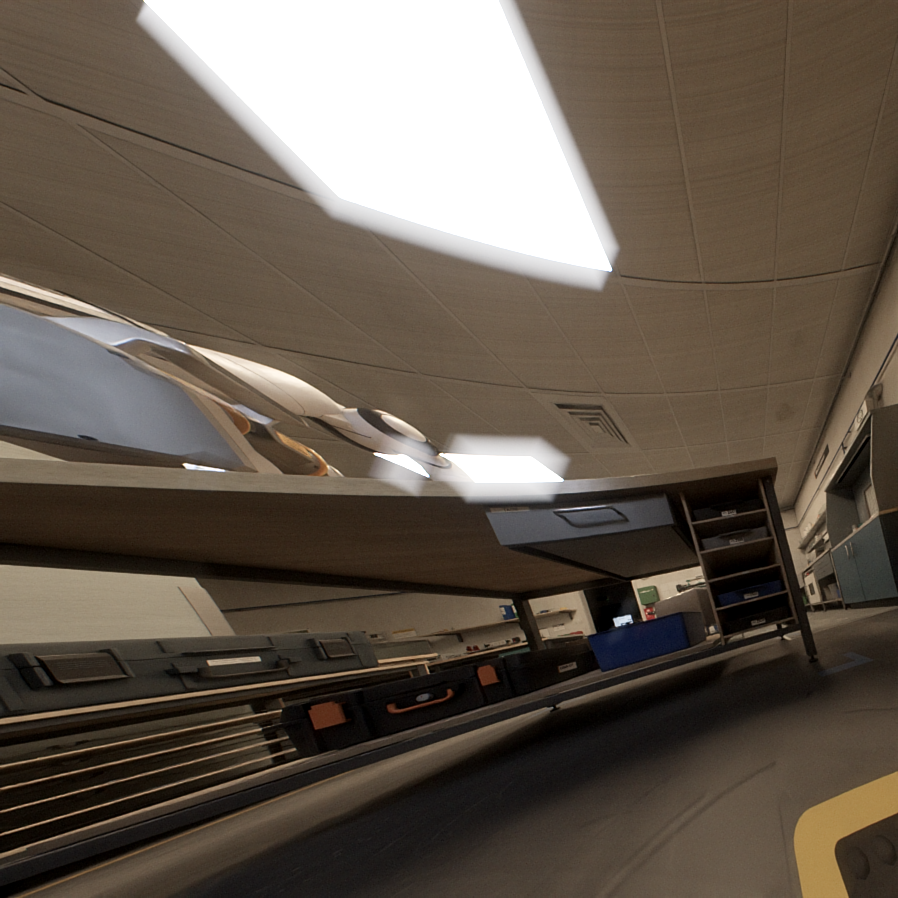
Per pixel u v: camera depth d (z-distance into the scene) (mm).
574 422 2398
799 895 202
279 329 1901
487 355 1959
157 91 1412
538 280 1693
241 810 1399
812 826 244
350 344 1935
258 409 824
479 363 1996
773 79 1426
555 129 1392
